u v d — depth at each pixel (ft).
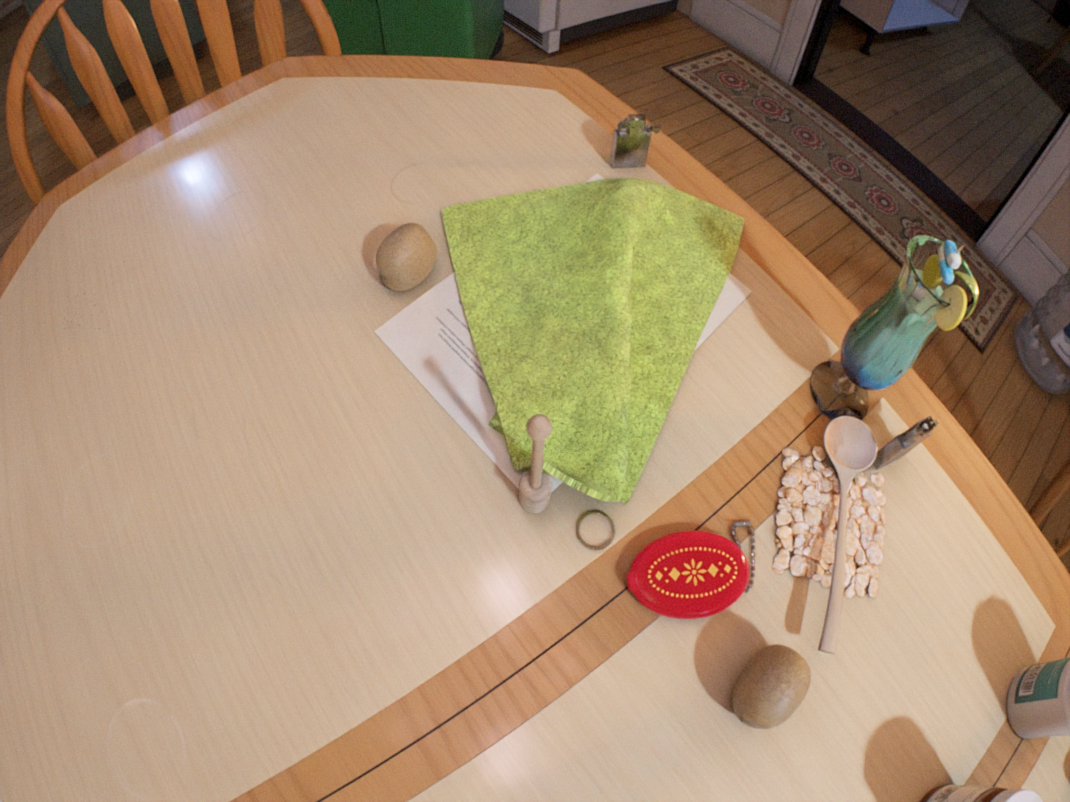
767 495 1.201
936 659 1.004
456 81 1.905
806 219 5.022
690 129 5.598
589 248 1.450
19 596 1.025
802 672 0.881
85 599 1.043
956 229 5.129
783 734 0.958
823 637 0.973
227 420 1.268
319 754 0.940
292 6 7.140
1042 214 4.161
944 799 0.788
